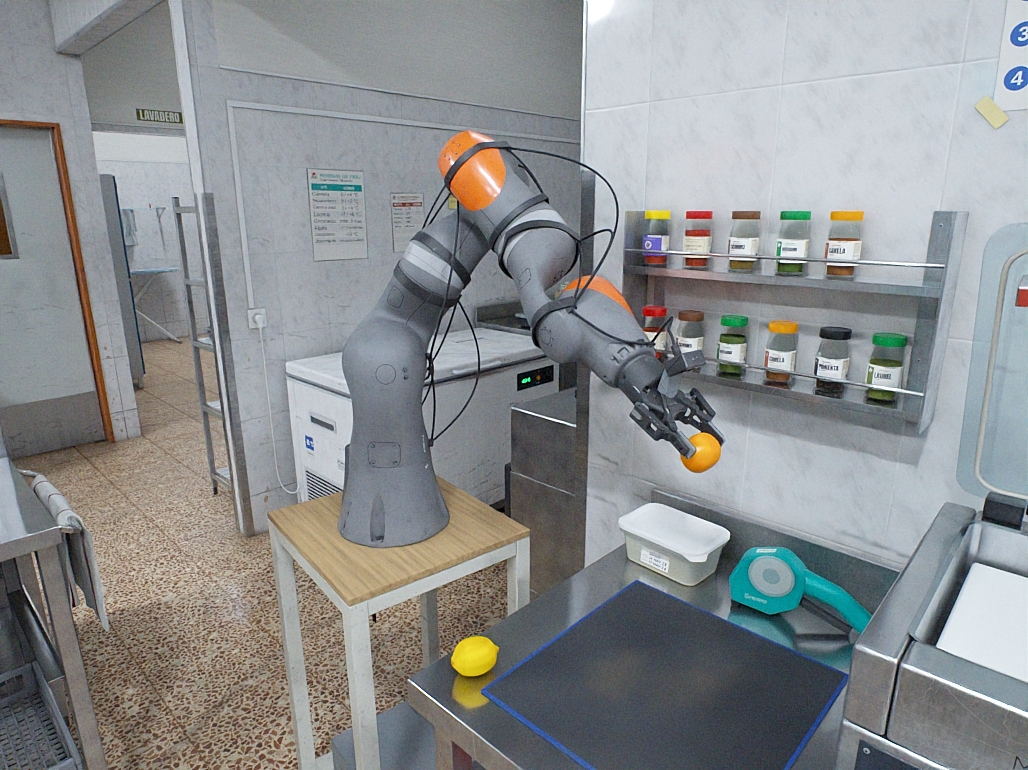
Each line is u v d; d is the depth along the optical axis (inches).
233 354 113.79
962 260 35.89
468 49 138.37
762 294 44.24
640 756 31.02
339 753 61.46
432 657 71.34
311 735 63.51
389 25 123.85
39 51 146.35
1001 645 26.98
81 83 153.20
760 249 43.73
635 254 48.44
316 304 123.64
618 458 55.86
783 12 39.79
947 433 38.07
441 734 36.93
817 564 44.25
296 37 111.46
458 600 102.32
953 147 35.16
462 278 49.58
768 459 46.28
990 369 29.77
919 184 36.61
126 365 171.69
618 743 31.80
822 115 39.42
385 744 62.29
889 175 37.57
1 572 74.02
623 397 54.21
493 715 33.78
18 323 155.51
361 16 119.37
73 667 58.06
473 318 153.90
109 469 154.60
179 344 300.38
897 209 37.62
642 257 49.19
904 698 23.26
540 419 69.58
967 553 33.92
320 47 114.87
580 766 30.62
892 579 40.97
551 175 164.33
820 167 40.09
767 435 45.98
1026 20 31.97
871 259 39.11
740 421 47.22
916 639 24.35
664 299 49.61
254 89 108.03
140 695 82.06
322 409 110.38
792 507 45.71
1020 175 33.39
